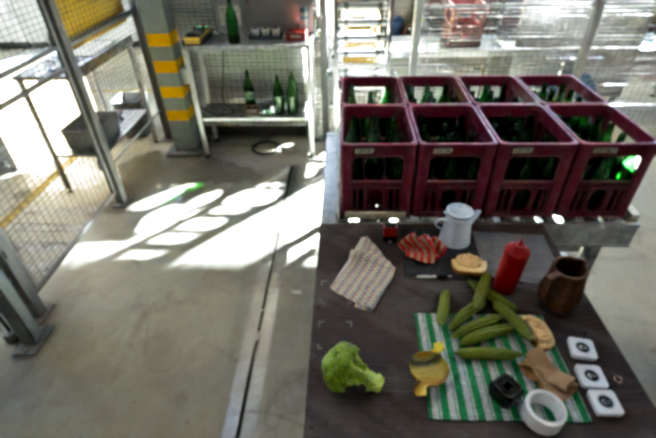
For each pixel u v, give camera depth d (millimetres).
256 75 3658
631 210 1802
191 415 1819
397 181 1734
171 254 2662
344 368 1114
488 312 1418
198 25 3429
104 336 2163
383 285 1505
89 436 1755
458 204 1632
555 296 1352
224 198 3157
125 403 1869
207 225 2895
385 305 1451
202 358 2047
